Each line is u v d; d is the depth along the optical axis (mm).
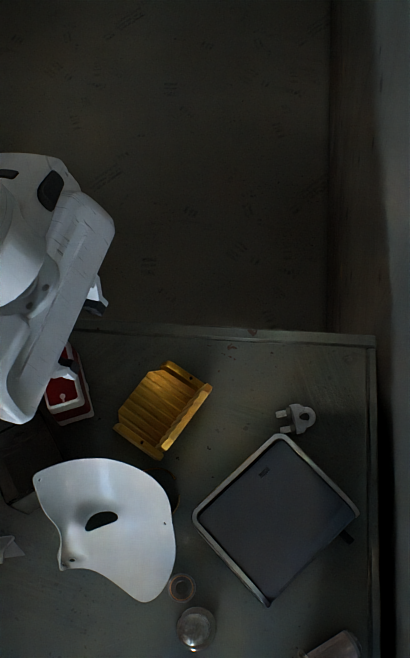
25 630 764
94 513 770
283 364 870
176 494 814
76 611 769
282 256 1733
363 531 790
